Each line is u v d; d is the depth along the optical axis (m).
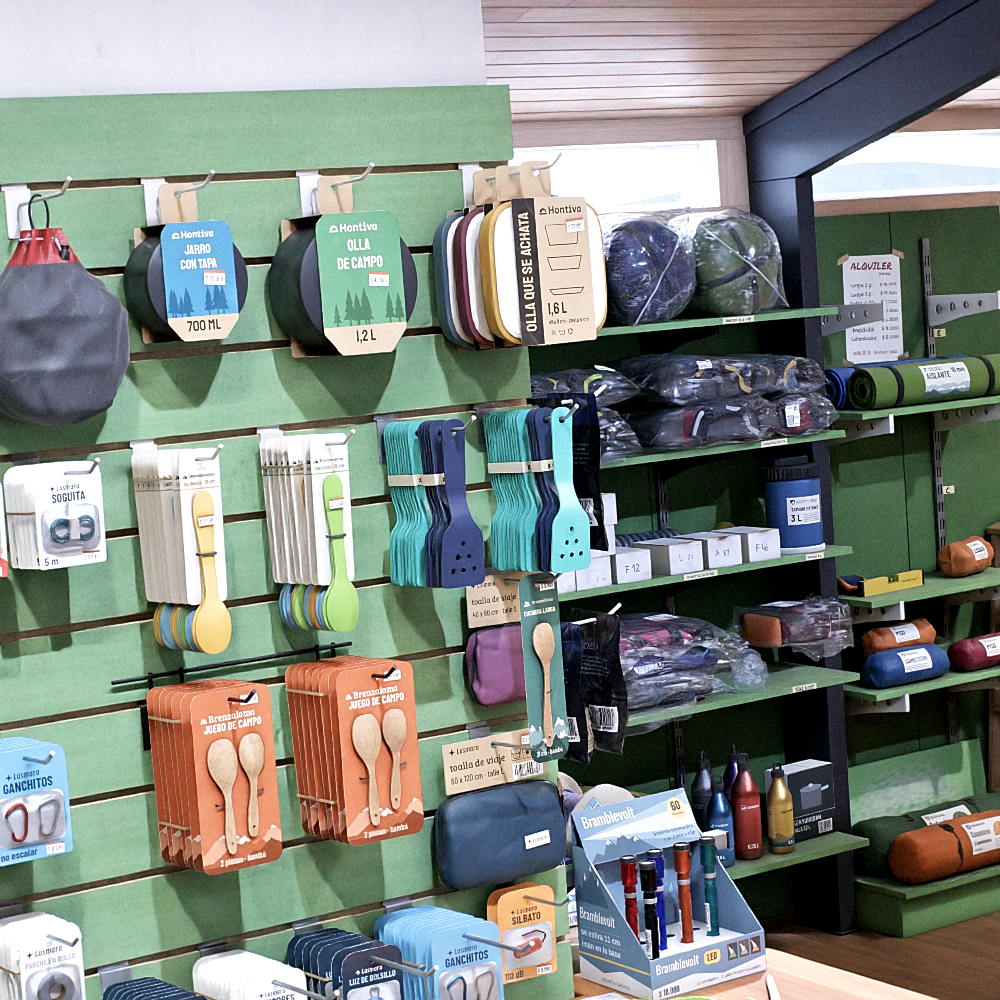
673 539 6.083
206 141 2.810
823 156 6.204
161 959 2.823
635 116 6.237
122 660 2.778
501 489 3.001
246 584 2.862
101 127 2.737
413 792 2.823
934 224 6.833
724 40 5.745
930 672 6.525
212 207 2.817
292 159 2.872
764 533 6.117
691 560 5.994
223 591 2.692
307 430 2.898
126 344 2.664
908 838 6.451
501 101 3.029
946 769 6.906
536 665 2.973
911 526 6.830
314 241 2.778
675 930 3.270
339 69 2.924
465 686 3.035
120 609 2.774
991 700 6.987
